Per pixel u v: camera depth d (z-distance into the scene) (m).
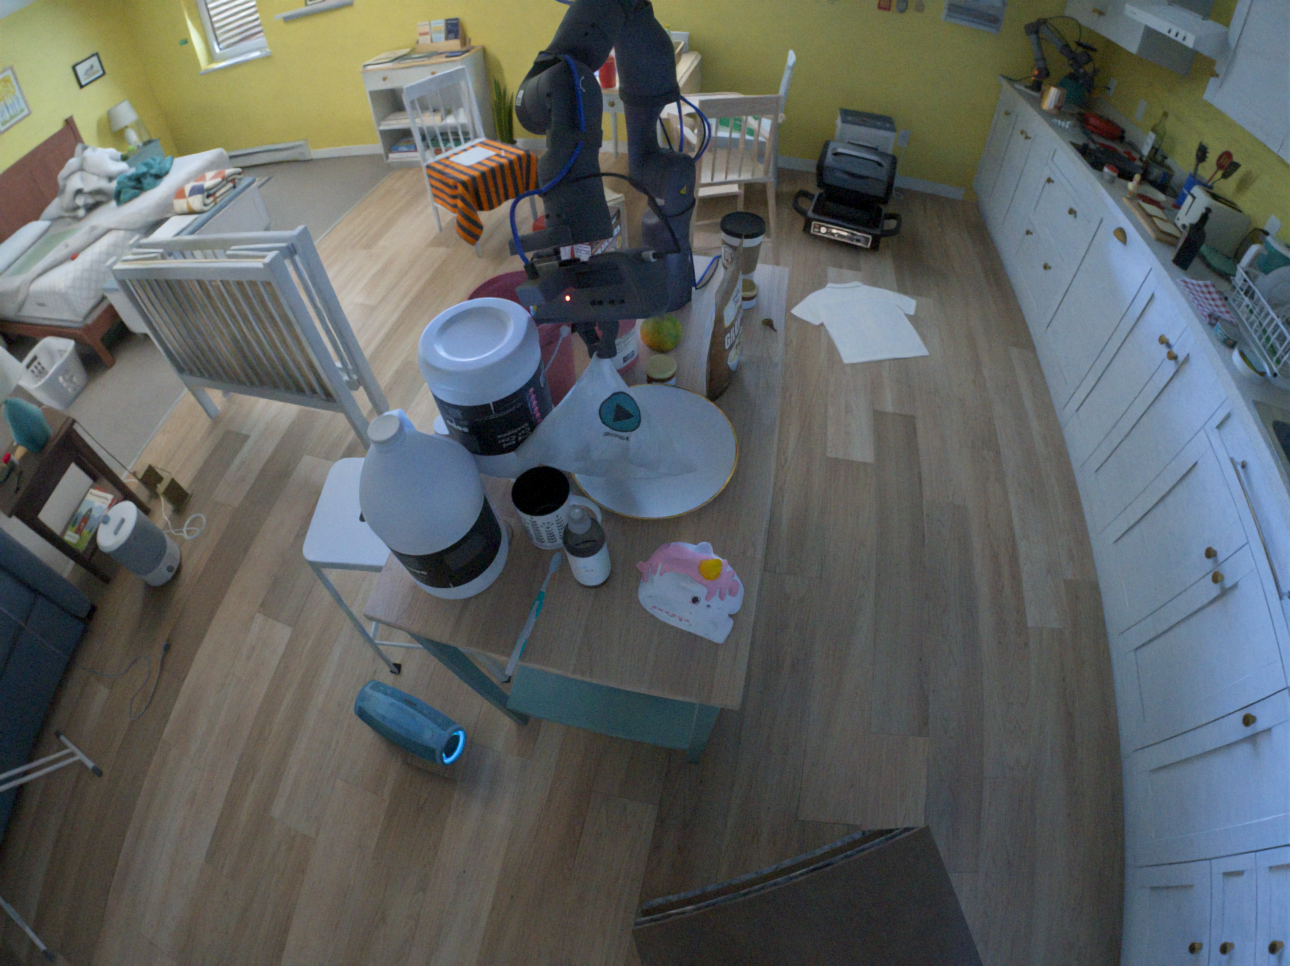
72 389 2.162
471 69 3.092
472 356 0.643
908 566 1.739
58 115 2.511
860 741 1.395
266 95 3.484
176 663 1.411
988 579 1.698
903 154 3.256
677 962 0.745
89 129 2.872
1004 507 1.875
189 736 1.265
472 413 0.664
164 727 1.265
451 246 2.899
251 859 1.069
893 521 1.847
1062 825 1.172
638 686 0.687
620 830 1.251
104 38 2.639
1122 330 1.633
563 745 1.392
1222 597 1.007
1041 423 2.133
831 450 2.037
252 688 1.404
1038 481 1.946
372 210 3.232
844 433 2.088
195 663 1.424
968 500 1.896
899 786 1.306
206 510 1.807
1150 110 1.983
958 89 2.828
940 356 2.372
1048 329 2.218
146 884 0.923
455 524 0.628
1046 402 2.211
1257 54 0.985
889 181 2.638
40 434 1.239
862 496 1.912
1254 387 1.027
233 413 2.131
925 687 1.484
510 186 2.688
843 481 1.951
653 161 0.913
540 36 3.057
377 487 0.581
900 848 0.867
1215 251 1.433
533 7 2.905
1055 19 2.304
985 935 1.006
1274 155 1.218
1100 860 1.081
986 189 3.026
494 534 0.732
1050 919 1.000
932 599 1.663
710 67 3.083
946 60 2.712
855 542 1.799
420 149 2.567
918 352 2.376
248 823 1.136
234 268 1.335
